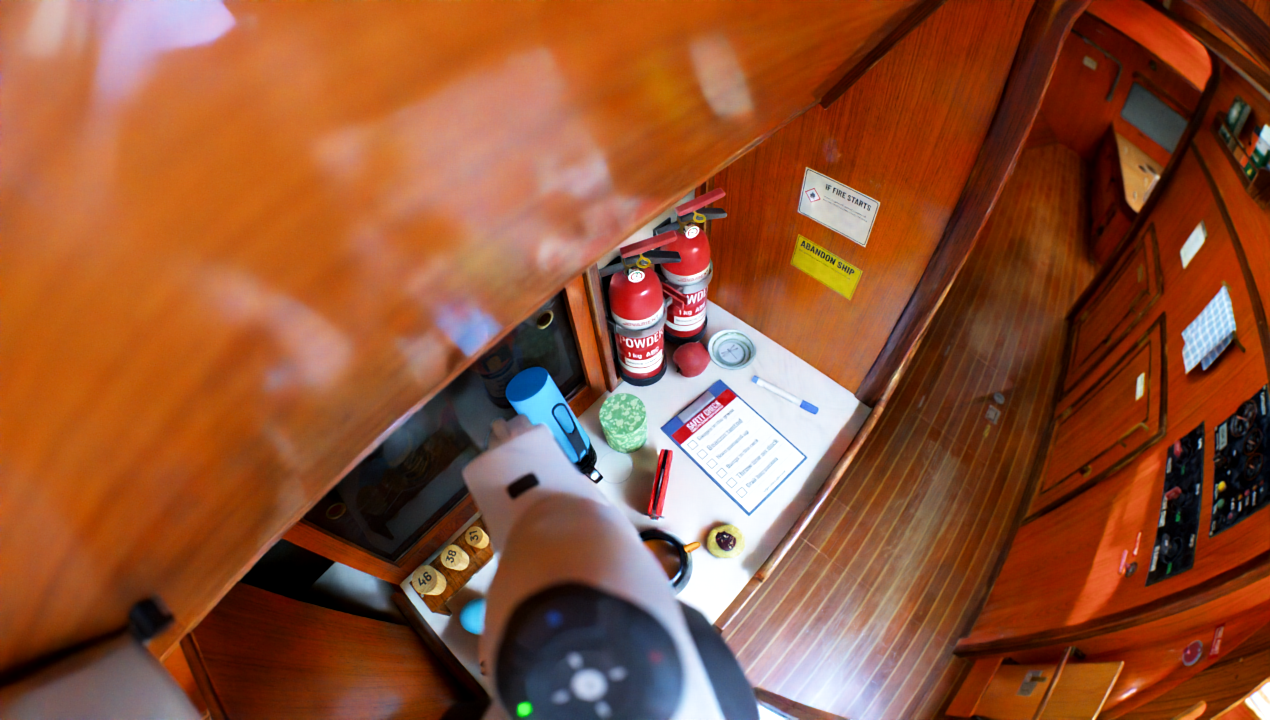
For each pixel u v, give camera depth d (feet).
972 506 5.133
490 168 0.393
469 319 0.798
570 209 0.699
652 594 0.530
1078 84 8.710
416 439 2.636
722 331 3.159
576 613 0.487
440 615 2.282
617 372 3.008
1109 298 5.040
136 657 0.309
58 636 0.181
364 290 0.394
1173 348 2.841
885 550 4.988
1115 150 7.596
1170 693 1.169
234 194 0.177
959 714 3.323
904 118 1.580
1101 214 7.405
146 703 0.262
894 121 1.622
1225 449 1.566
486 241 0.546
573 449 2.455
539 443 0.968
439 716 1.550
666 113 0.614
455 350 0.913
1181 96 5.962
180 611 0.573
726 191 2.592
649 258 2.261
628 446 2.715
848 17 0.772
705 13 0.397
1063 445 4.621
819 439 2.766
